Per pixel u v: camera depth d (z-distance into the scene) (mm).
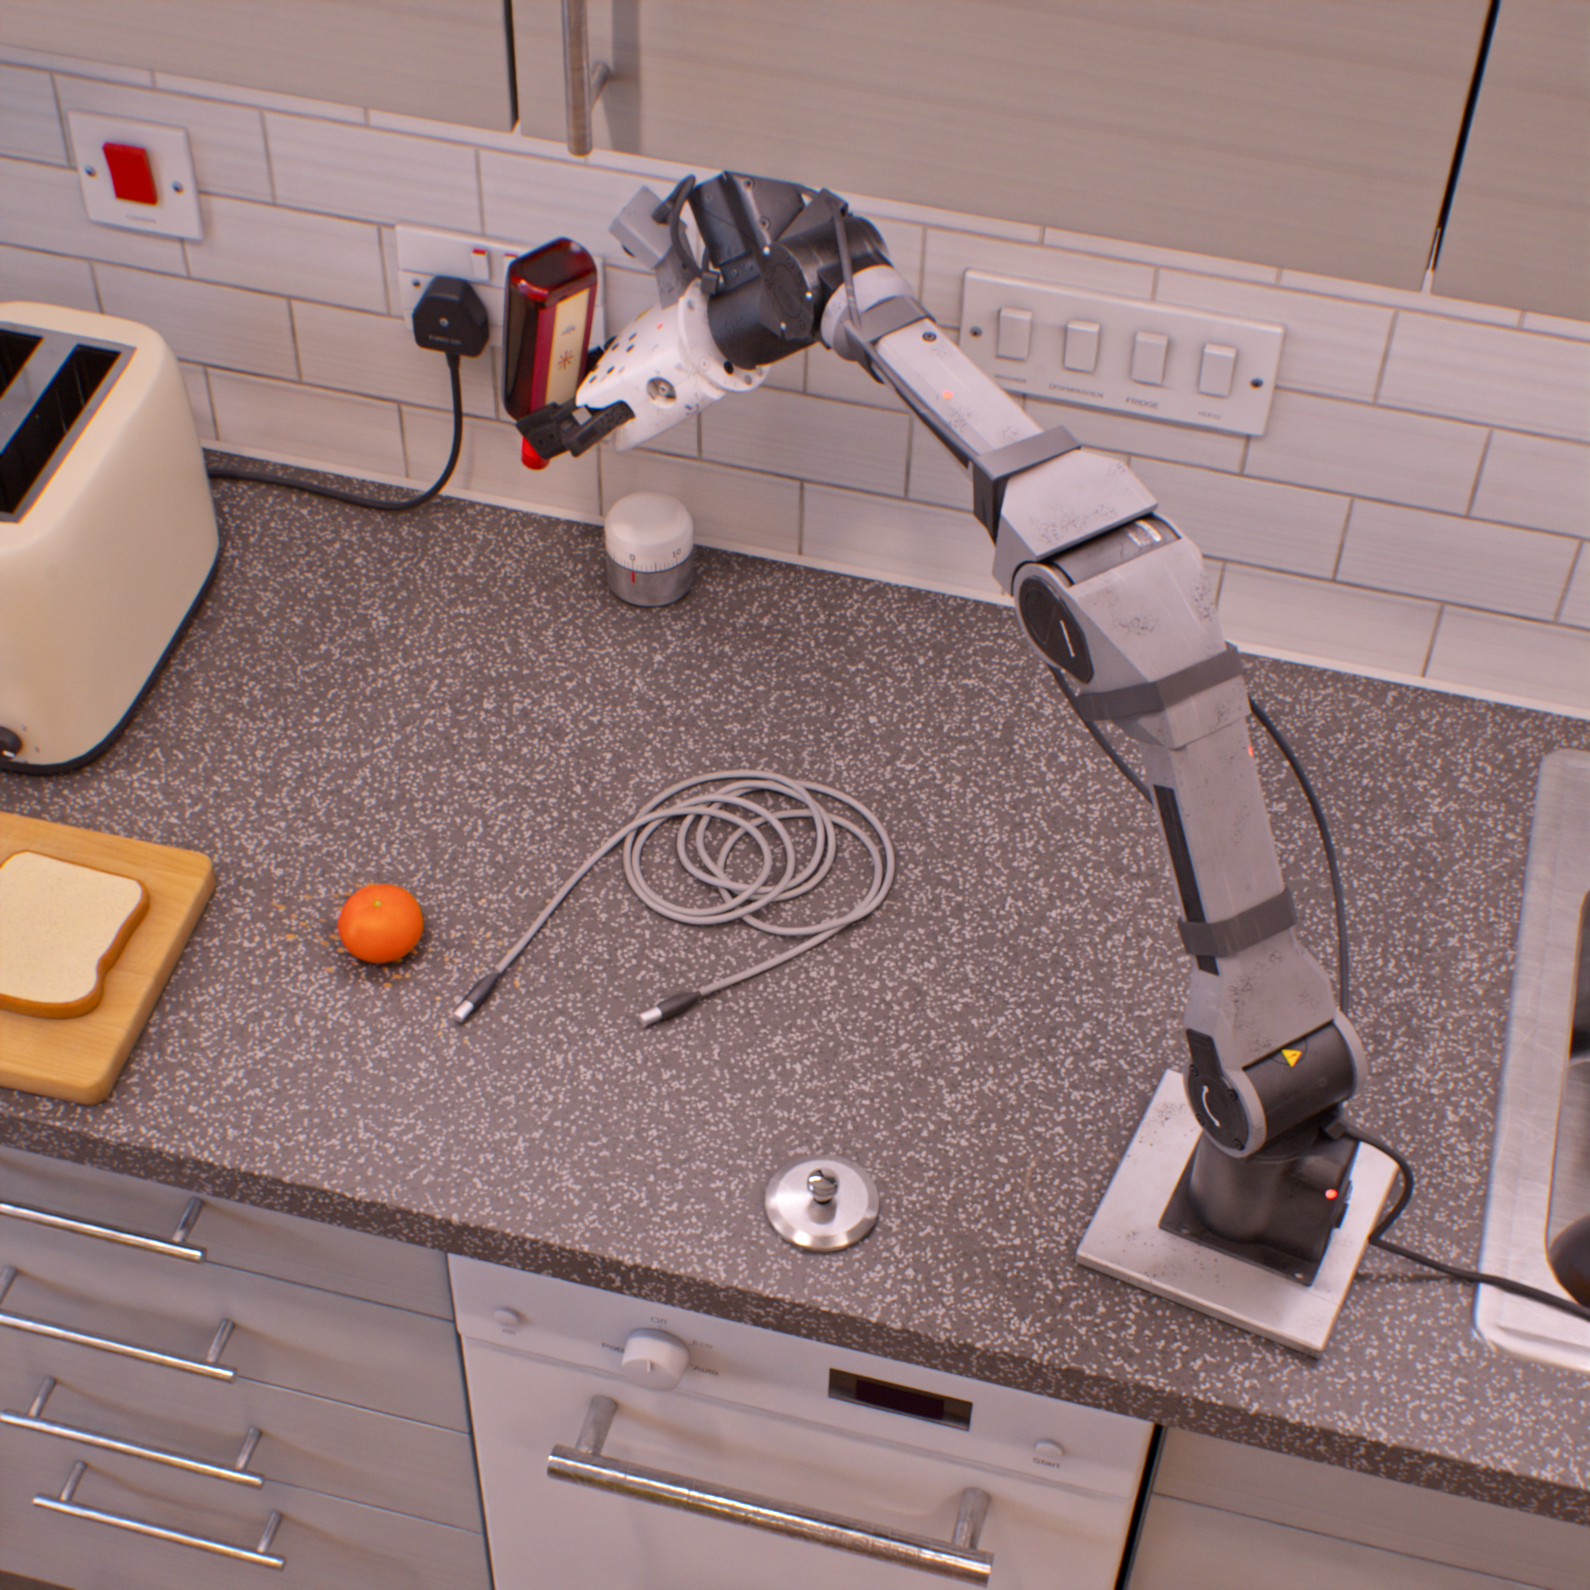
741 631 1929
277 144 1820
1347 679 1910
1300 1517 1685
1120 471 1461
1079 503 1445
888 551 1948
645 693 1888
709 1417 1757
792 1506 1721
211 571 1937
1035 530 1433
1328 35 1216
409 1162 1634
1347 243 1292
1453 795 1841
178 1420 1993
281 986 1718
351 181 1826
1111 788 1840
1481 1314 1576
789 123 1323
